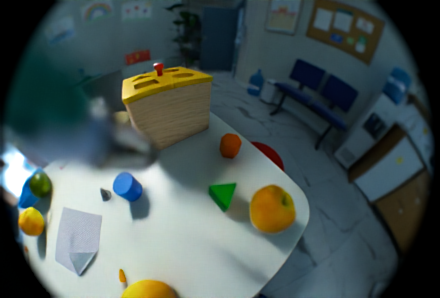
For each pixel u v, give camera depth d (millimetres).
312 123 1363
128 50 662
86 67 466
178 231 136
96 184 153
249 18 1186
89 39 320
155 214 147
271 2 711
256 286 85
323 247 406
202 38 2281
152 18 557
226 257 117
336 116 823
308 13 522
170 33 787
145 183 178
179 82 158
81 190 134
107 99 815
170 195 171
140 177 184
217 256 117
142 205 152
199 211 160
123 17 387
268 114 1412
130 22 467
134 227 126
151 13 509
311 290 224
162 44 836
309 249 421
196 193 179
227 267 107
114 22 371
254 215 124
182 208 160
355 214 509
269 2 731
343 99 786
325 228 495
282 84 1100
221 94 1684
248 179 204
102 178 165
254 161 233
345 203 604
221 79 2342
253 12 1011
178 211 156
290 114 1542
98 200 135
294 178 783
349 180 763
